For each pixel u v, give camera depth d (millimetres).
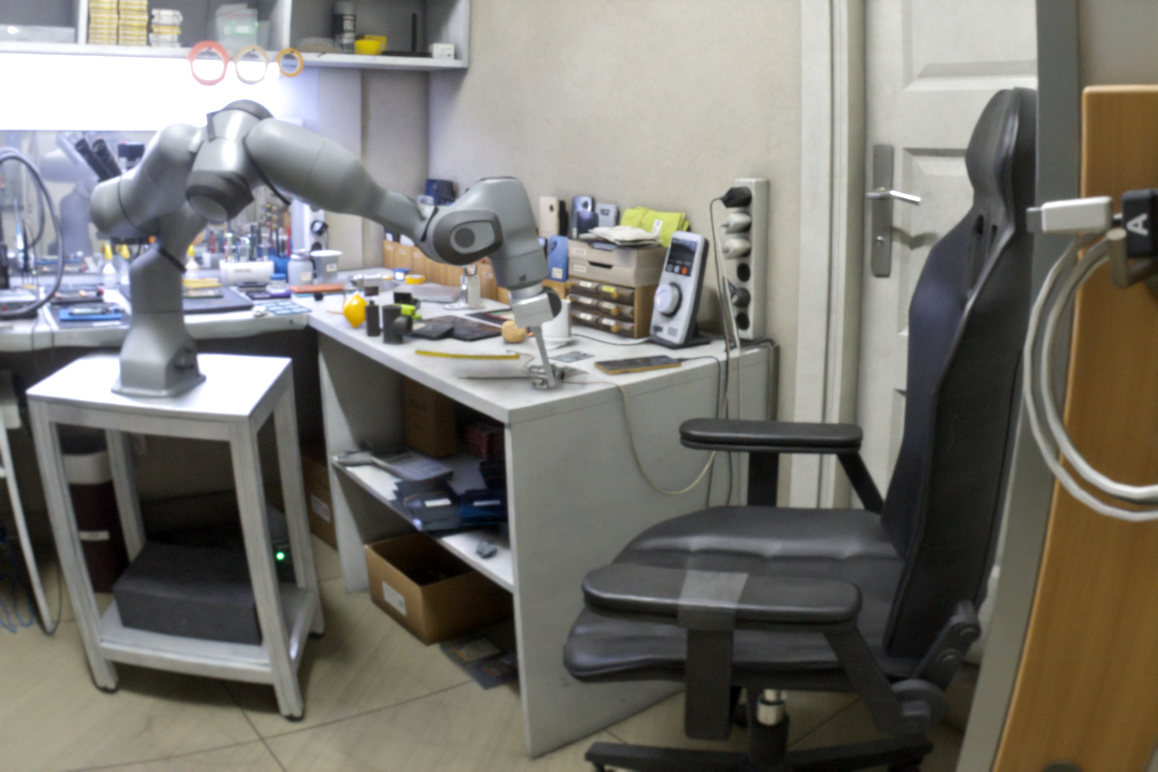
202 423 1360
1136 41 290
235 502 2291
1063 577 284
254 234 2266
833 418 1666
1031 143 990
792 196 1762
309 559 1712
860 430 1443
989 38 1516
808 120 1718
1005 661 307
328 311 1992
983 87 1524
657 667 956
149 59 2005
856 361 1693
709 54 1930
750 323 1779
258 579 1365
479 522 1538
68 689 1256
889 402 1642
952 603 976
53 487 1295
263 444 2380
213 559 1594
